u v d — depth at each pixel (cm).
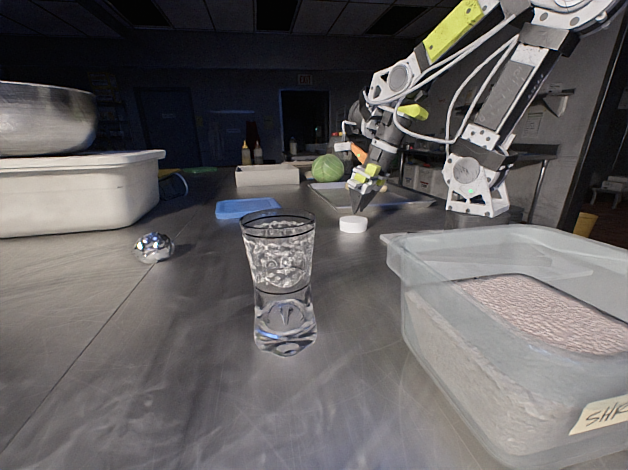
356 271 46.9
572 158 271.9
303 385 25.6
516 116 42.7
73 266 51.4
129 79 557.8
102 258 54.6
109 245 61.4
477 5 39.3
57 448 20.8
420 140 443.8
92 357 29.5
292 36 473.4
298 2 362.0
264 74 596.8
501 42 337.0
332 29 455.6
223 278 45.6
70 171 62.6
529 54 36.9
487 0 38.8
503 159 42.0
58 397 25.0
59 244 62.7
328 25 439.0
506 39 330.2
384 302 38.0
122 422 22.6
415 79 49.0
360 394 24.6
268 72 596.8
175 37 445.5
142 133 595.0
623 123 422.1
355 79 632.3
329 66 499.6
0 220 64.0
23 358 29.6
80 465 19.7
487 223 46.1
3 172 59.9
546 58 36.8
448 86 434.5
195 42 452.5
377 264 49.3
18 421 22.9
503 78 39.2
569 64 267.4
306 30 457.4
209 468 19.3
